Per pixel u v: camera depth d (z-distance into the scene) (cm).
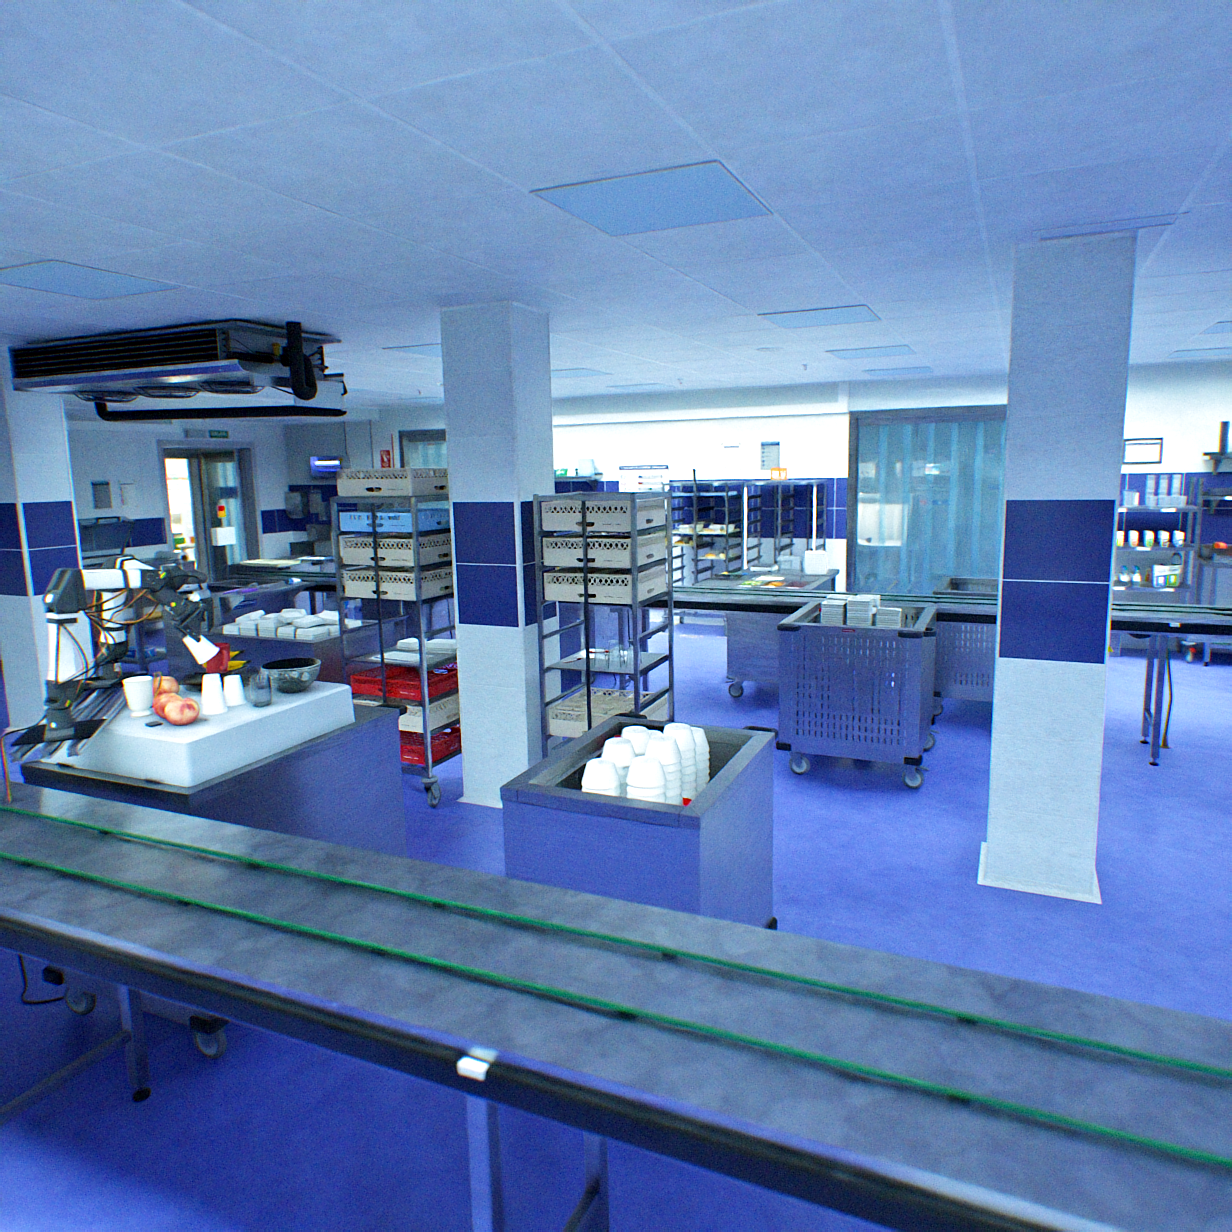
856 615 520.0
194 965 172.2
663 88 196.8
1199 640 507.8
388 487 463.9
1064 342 345.3
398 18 164.2
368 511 501.8
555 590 456.4
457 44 174.6
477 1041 146.1
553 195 270.4
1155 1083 133.4
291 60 179.6
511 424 448.7
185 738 262.0
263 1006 163.1
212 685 290.5
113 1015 306.0
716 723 632.8
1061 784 369.9
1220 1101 129.5
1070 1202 112.5
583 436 1055.8
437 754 489.5
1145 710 563.6
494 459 456.1
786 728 516.5
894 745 492.5
